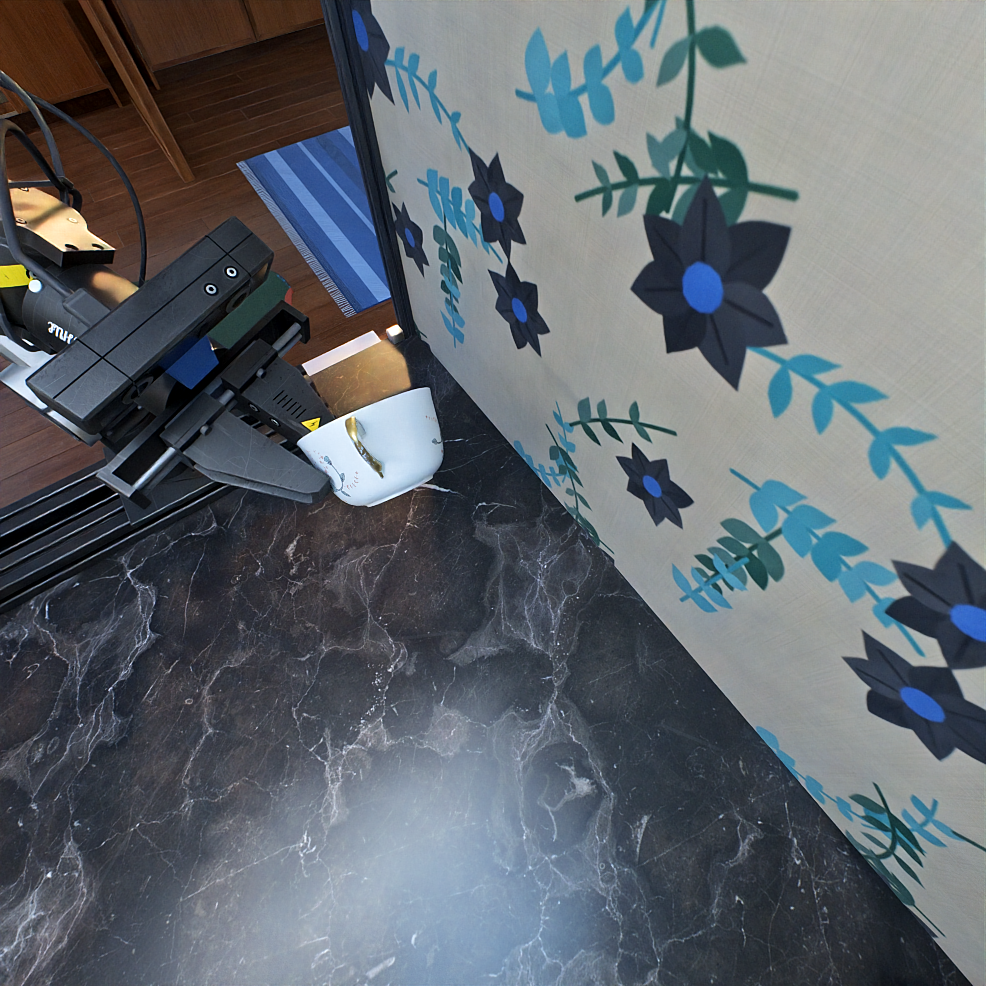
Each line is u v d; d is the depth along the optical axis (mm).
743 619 420
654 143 258
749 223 238
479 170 403
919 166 175
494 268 466
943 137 166
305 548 607
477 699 524
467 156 407
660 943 429
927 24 155
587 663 540
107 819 476
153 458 293
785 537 328
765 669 431
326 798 483
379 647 551
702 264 272
